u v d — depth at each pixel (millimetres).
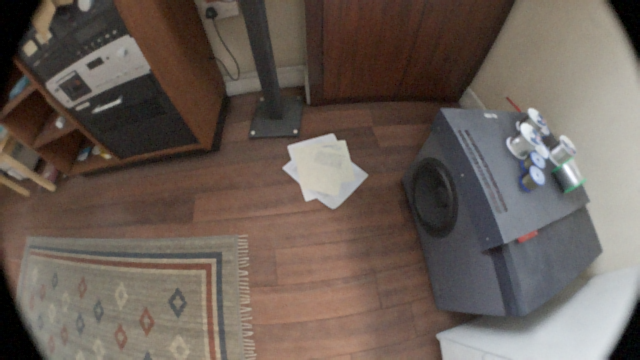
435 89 989
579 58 347
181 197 773
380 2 587
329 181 814
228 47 839
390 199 781
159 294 573
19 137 368
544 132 425
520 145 381
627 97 219
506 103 749
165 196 773
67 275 532
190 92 633
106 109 492
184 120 643
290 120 947
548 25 415
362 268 658
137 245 654
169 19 452
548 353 184
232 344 517
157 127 637
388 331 553
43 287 463
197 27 639
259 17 524
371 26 674
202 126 729
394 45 754
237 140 918
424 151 606
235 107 1031
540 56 503
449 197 490
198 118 697
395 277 640
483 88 873
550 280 269
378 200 779
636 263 199
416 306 589
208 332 529
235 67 946
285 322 569
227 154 880
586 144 400
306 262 667
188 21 565
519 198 346
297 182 814
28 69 226
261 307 589
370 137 930
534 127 401
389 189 802
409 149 900
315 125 961
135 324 501
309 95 971
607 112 300
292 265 661
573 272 267
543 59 494
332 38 709
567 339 182
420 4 588
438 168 533
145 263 623
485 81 847
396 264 662
